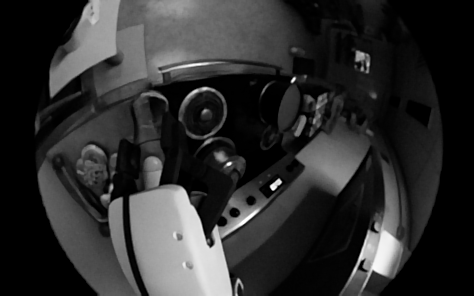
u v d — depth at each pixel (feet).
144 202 0.196
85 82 1.263
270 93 1.779
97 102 1.812
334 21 8.338
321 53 8.807
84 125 0.528
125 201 0.199
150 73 2.718
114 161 0.843
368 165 1.208
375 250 0.238
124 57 1.894
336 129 5.135
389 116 5.455
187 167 0.267
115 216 0.180
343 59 8.181
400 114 3.284
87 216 0.614
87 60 0.359
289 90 1.740
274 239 1.612
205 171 0.265
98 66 1.396
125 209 0.186
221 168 1.499
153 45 2.320
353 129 5.363
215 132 1.666
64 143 0.332
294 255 1.326
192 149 1.558
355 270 0.217
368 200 0.740
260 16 3.722
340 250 0.618
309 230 1.654
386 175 2.282
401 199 1.233
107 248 0.650
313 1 2.975
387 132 5.462
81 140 0.530
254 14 3.528
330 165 3.032
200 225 0.203
